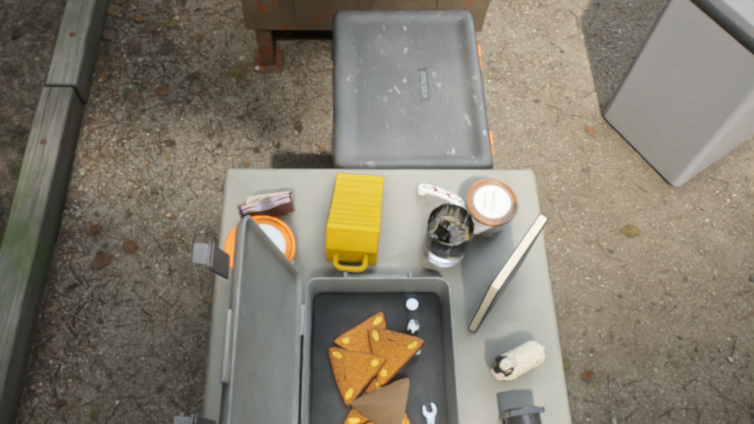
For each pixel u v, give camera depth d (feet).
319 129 7.354
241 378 2.820
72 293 6.399
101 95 7.466
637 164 7.281
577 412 6.042
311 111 7.460
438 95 5.193
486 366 3.719
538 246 4.068
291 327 3.512
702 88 6.128
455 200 4.112
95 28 7.654
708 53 5.882
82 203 6.842
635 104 6.967
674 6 5.938
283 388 3.290
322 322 3.703
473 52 5.386
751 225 6.982
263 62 7.662
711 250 6.833
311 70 7.724
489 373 3.702
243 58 7.751
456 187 4.239
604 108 7.613
